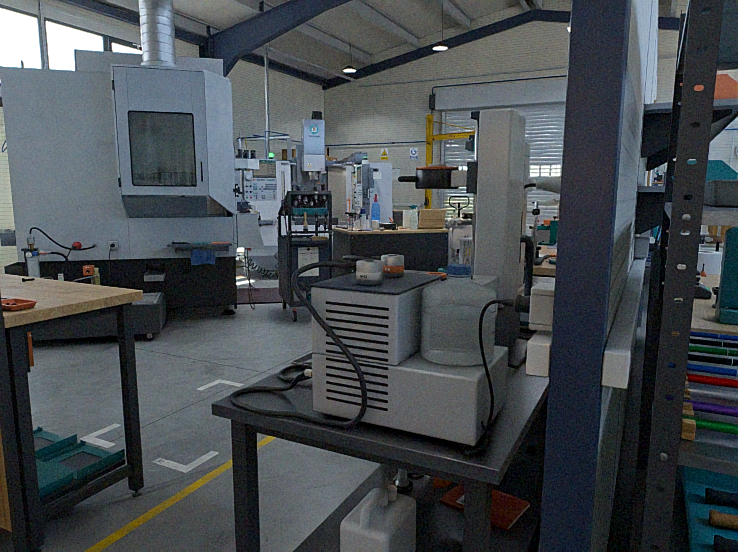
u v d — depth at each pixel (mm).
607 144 835
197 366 4145
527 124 11412
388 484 1567
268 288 7389
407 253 5967
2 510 1900
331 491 2422
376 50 12579
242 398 1356
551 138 11240
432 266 6092
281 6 9010
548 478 950
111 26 8210
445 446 1105
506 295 1656
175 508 2287
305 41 11332
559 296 899
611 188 841
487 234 1622
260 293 7023
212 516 2232
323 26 10722
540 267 3023
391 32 11030
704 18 774
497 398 1214
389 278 1282
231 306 6317
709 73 780
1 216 7061
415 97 12488
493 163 1585
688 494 1444
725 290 1736
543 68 11047
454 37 11828
